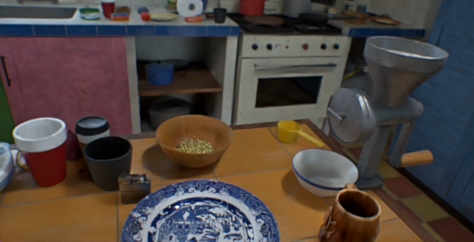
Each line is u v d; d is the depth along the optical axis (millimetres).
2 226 539
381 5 2861
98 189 638
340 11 2856
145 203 584
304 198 665
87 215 576
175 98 2499
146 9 1973
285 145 841
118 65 1877
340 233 520
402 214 645
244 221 583
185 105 2401
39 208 581
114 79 1915
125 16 1855
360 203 565
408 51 650
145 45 2479
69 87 1856
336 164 724
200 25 1907
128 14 1867
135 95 2015
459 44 1773
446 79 1864
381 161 2418
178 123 784
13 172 625
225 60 2095
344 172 706
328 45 2231
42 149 576
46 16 2059
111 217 577
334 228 528
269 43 2083
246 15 2303
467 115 1761
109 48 1817
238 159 768
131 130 2096
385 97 612
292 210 631
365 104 582
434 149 1973
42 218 561
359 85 2681
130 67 1924
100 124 655
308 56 2243
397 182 2202
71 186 638
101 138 647
